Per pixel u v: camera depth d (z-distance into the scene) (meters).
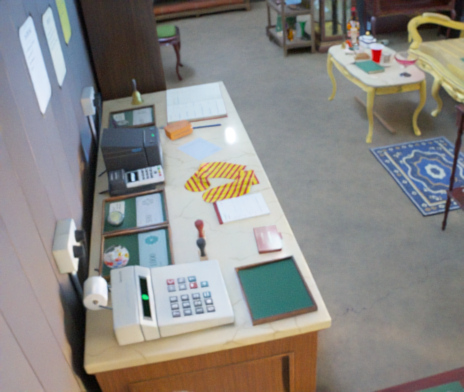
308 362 1.223
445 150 3.353
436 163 3.229
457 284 2.343
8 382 0.717
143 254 1.352
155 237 1.408
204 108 2.060
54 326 1.019
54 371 0.951
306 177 3.249
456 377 1.098
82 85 1.950
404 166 3.236
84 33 2.222
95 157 1.995
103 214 1.508
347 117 3.895
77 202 1.499
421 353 2.044
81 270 1.382
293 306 1.149
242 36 5.899
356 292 2.383
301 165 3.374
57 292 1.095
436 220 2.759
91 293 1.092
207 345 1.091
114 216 1.475
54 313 1.039
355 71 3.488
